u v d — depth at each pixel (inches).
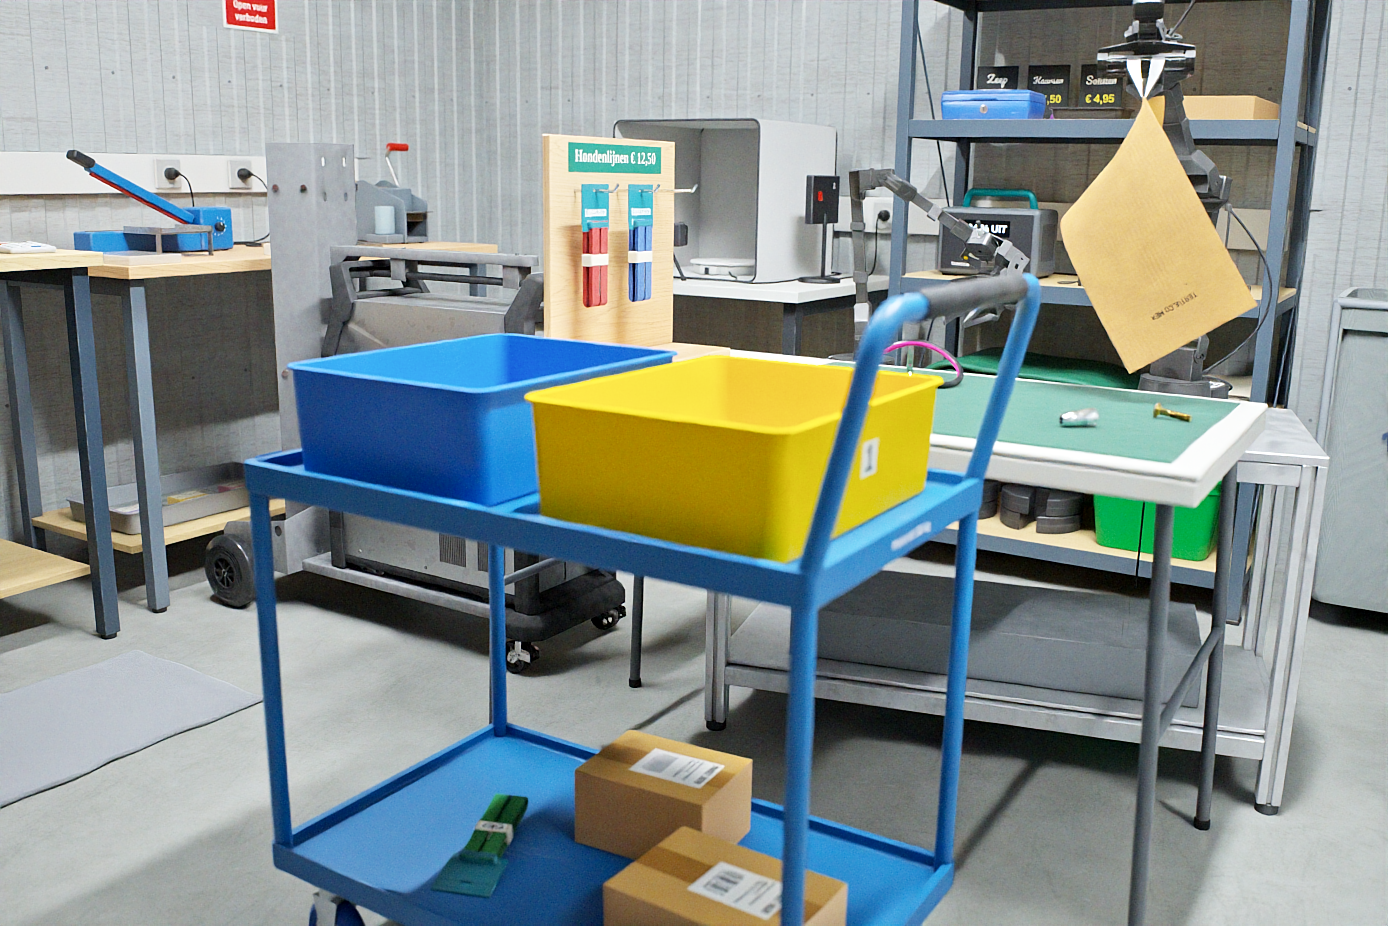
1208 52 134.26
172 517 128.30
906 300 43.45
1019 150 147.38
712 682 96.73
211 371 153.07
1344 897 75.20
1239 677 94.36
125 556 138.61
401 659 110.78
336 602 125.16
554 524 51.15
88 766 88.46
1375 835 82.58
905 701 92.03
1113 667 89.91
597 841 67.18
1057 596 100.26
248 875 75.93
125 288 113.74
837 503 44.44
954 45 149.12
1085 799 87.39
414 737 95.42
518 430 56.62
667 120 142.95
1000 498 150.58
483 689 104.67
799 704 46.61
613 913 58.26
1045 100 138.36
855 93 156.66
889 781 89.75
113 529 126.19
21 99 127.87
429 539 112.07
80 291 106.74
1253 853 80.31
